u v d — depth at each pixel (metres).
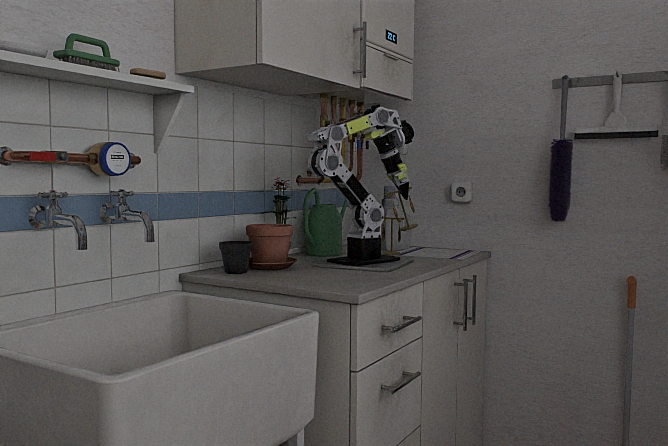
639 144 1.972
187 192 1.706
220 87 1.803
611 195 2.025
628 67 1.975
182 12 1.615
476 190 2.266
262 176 1.985
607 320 2.055
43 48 1.209
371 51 1.974
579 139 2.067
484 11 2.210
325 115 2.082
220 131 1.803
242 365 1.167
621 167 2.004
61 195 1.270
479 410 2.247
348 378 1.426
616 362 2.049
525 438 2.227
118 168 1.403
